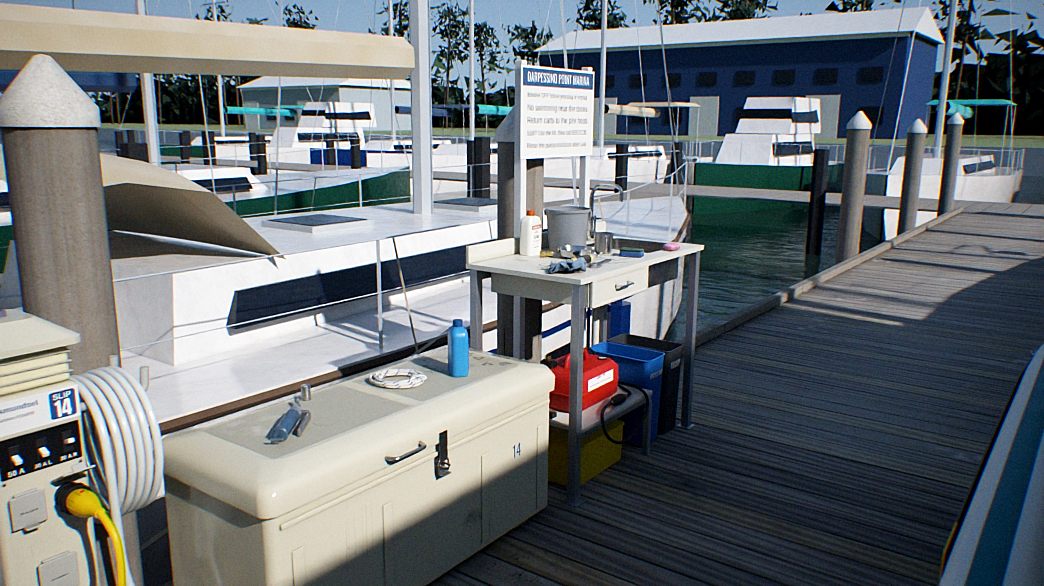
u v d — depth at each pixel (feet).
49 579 5.975
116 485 6.176
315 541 6.993
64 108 6.739
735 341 18.145
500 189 12.491
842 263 26.759
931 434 12.782
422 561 8.206
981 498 4.668
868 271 26.875
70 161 6.861
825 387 15.025
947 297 22.918
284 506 6.594
